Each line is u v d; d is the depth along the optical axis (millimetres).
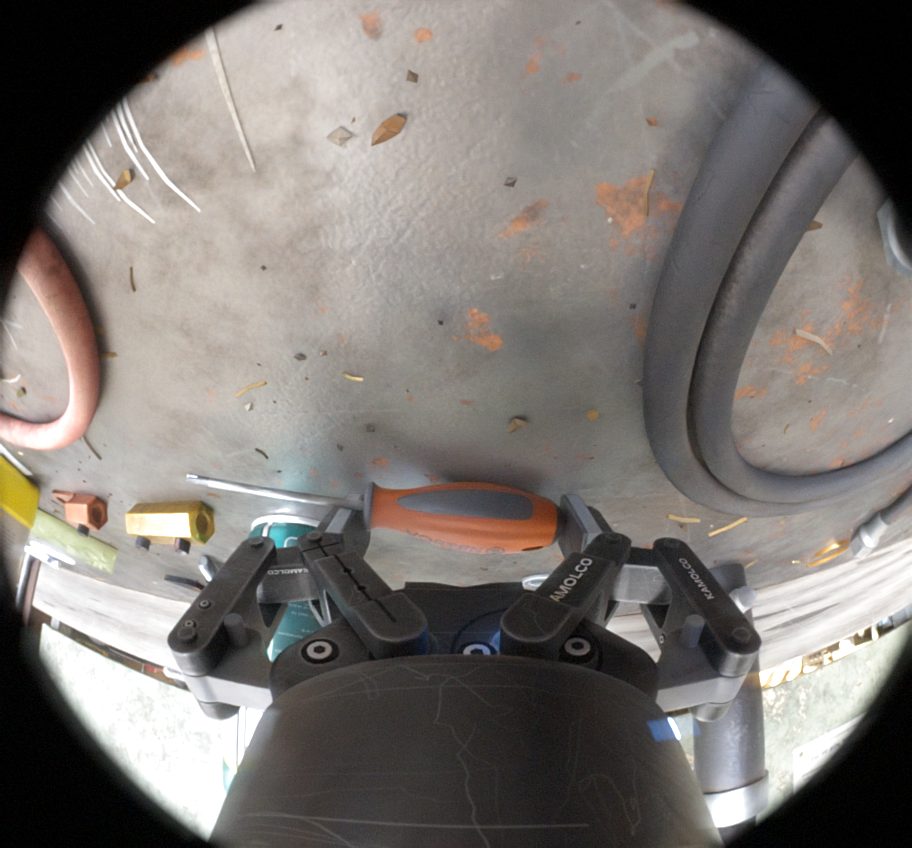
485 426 136
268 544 120
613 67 50
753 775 177
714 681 73
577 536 143
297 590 122
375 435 140
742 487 147
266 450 147
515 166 69
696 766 214
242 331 101
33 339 89
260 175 67
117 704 368
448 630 89
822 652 2208
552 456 150
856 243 68
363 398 124
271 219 76
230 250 80
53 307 69
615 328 102
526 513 152
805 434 140
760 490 152
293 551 127
